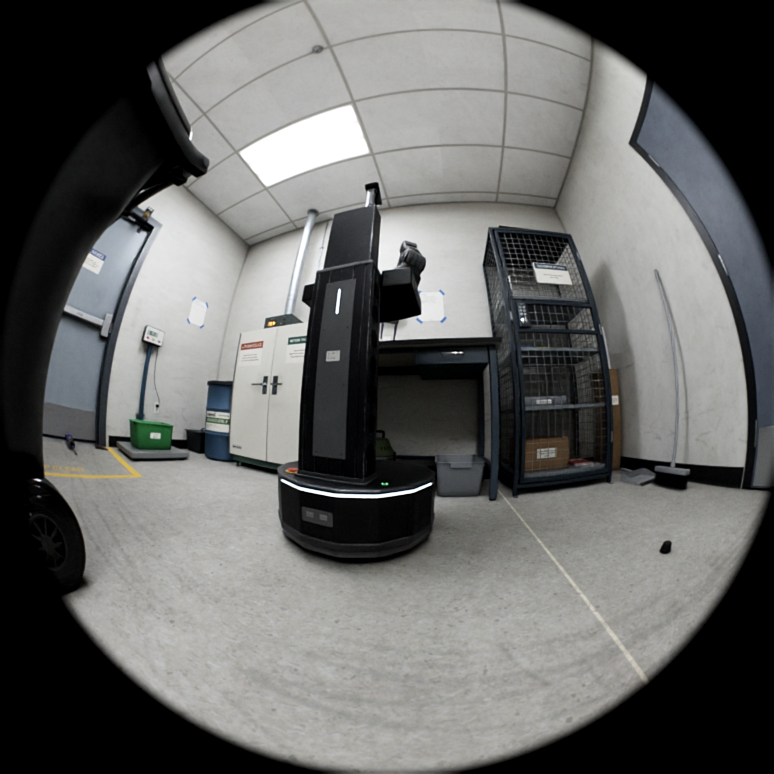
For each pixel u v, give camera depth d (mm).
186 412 1969
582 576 349
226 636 187
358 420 678
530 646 194
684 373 663
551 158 1310
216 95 571
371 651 241
